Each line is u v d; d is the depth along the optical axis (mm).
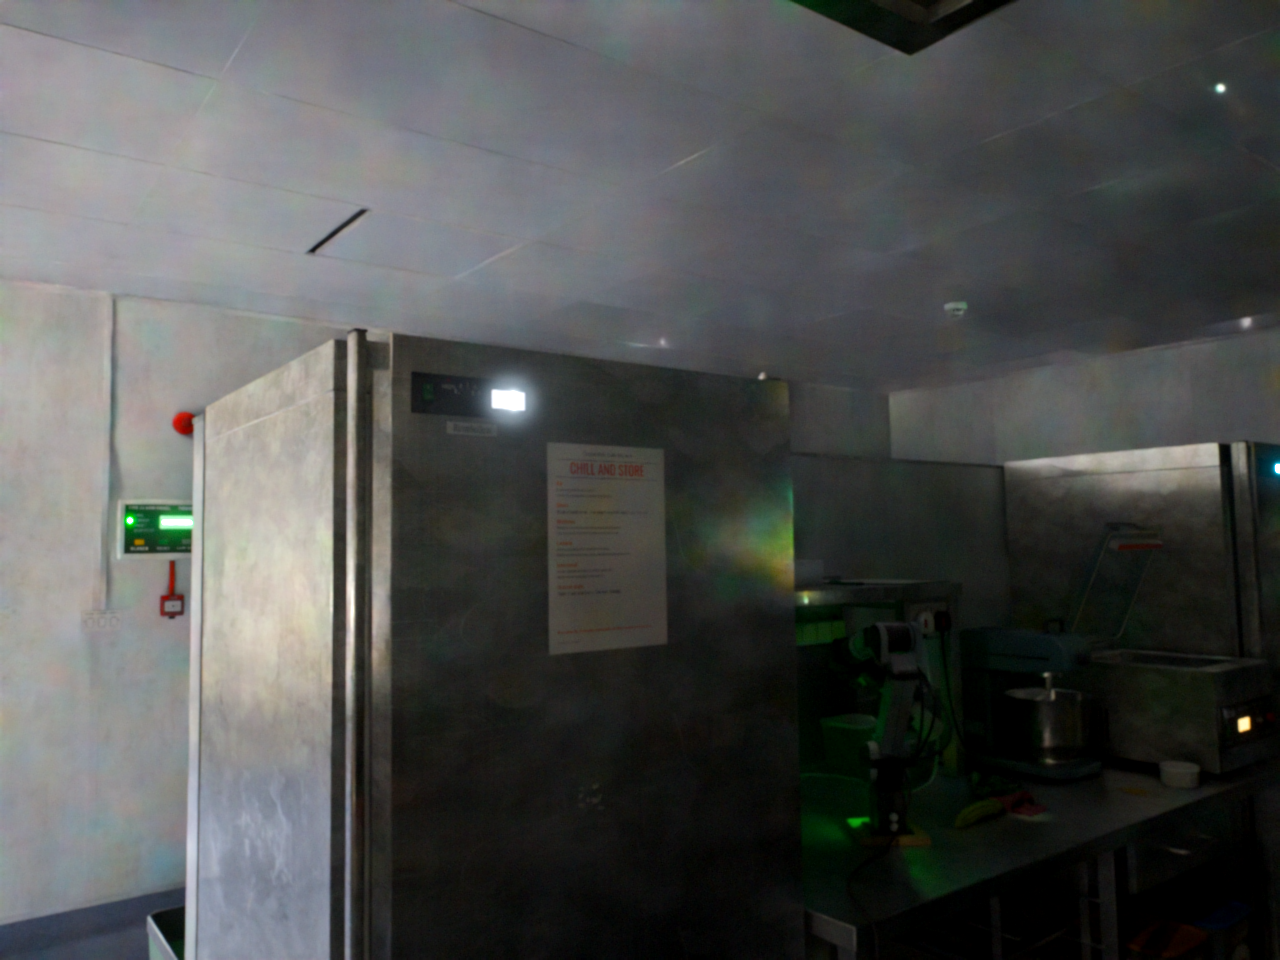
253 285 3940
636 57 2160
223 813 1624
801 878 1590
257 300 4174
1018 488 3333
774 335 5040
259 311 4359
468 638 1261
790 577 1624
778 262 3743
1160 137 2638
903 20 1264
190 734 1839
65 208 3035
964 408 6517
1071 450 5901
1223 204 3176
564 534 1360
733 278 3955
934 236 3457
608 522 1407
